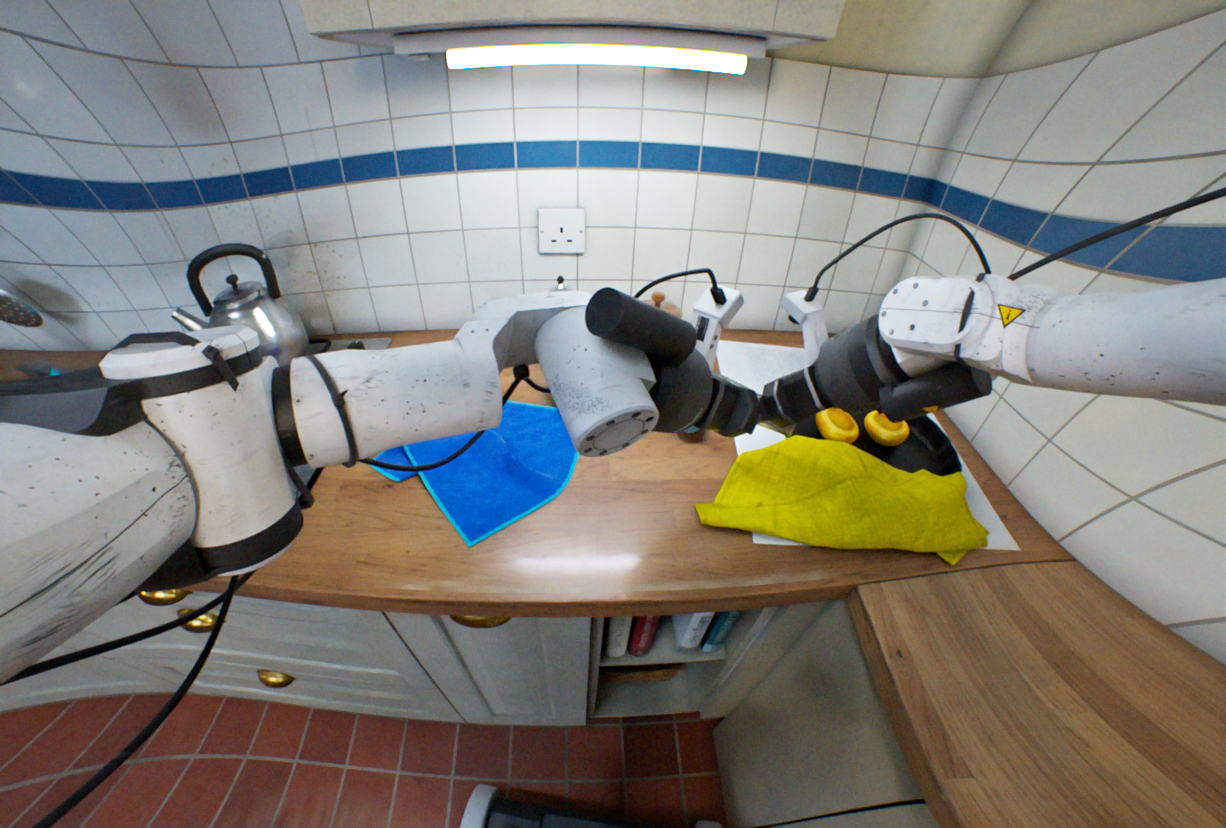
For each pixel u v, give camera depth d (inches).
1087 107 20.02
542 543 21.95
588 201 31.11
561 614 20.35
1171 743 14.73
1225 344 7.23
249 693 38.38
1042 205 21.42
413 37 15.92
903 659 16.77
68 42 23.30
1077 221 19.95
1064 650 16.70
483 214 31.49
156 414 6.90
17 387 6.17
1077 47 20.93
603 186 30.41
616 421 12.10
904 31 23.30
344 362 10.19
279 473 9.22
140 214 29.01
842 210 31.03
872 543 20.72
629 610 20.22
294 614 24.68
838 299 36.11
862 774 18.99
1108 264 18.88
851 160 28.45
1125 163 18.72
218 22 22.32
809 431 27.73
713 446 27.19
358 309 36.03
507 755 42.50
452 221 31.72
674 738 43.95
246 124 25.67
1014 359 10.00
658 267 34.52
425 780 39.93
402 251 33.01
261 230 30.78
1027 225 22.15
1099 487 19.22
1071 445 20.32
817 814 22.50
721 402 16.86
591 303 12.30
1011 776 13.52
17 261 31.34
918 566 20.32
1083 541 19.85
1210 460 16.55
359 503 23.51
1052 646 16.81
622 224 32.27
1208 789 14.03
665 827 32.19
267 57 23.34
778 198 30.72
